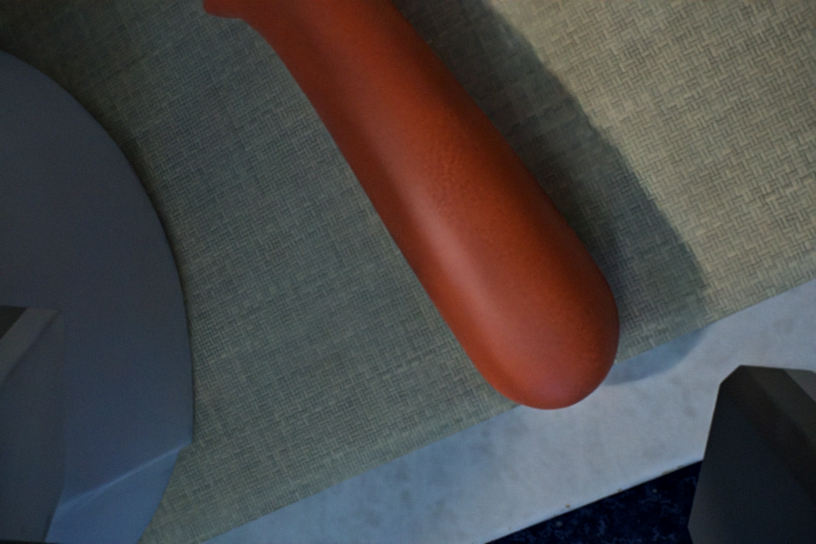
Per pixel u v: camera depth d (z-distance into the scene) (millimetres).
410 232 239
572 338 228
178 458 291
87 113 286
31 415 106
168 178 284
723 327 242
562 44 247
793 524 98
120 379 259
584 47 245
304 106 269
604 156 246
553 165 250
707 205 239
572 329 228
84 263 254
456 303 237
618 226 246
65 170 262
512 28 250
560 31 247
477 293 233
